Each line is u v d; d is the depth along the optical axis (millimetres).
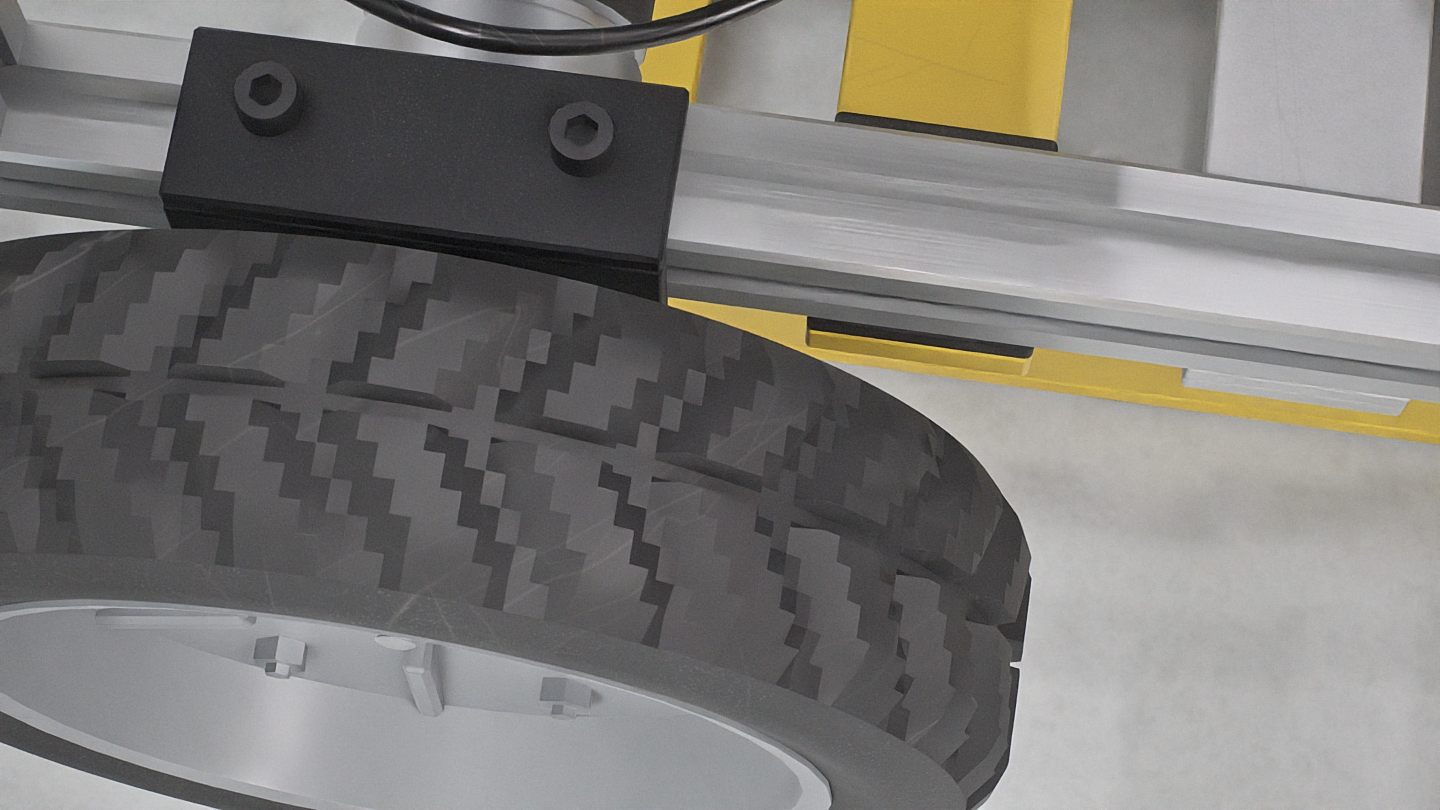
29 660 487
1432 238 432
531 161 431
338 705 523
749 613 403
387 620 397
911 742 429
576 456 396
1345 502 630
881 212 440
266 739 519
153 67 439
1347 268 437
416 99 433
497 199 429
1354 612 623
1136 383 621
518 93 433
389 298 401
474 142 431
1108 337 442
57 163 435
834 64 657
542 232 428
